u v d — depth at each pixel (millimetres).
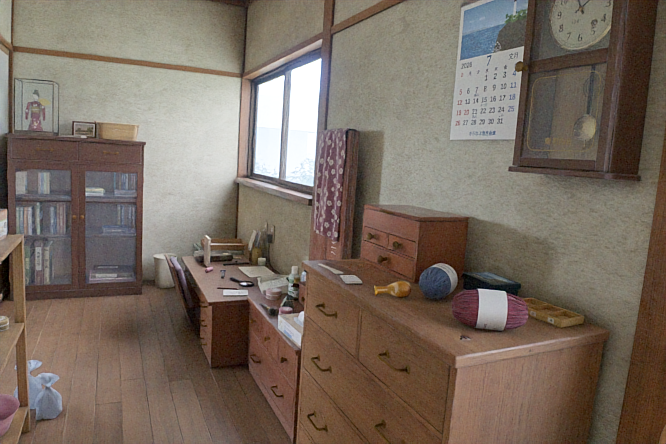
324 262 1634
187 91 4204
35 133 3454
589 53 1047
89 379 2407
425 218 1409
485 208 1531
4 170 3524
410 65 1925
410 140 1923
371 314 1226
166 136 4182
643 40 1018
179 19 4089
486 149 1529
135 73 4002
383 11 2120
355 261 1682
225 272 3212
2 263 3526
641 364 1043
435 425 977
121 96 3981
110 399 2234
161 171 4206
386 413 1153
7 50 3506
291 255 3179
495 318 1020
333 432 1428
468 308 1039
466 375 932
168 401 2263
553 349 1019
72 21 3744
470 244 1595
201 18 4165
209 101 4297
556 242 1280
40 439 1877
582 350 1081
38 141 3402
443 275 1245
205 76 4251
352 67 2393
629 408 1065
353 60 2384
